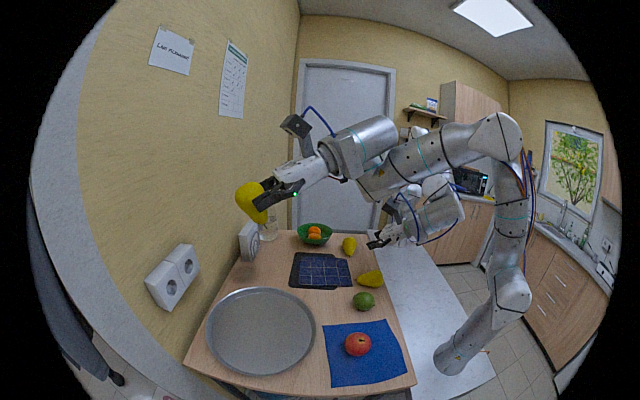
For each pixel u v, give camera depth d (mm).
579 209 551
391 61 1445
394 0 786
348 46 1393
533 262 953
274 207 1479
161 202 313
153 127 246
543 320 608
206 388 346
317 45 1391
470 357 344
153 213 288
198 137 423
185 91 309
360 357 385
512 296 248
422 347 522
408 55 1395
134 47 98
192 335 378
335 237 977
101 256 140
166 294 274
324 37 1348
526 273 1020
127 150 191
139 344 176
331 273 700
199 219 481
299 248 859
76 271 77
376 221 2144
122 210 198
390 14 1036
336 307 554
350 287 644
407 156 406
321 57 1453
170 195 344
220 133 542
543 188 1139
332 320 505
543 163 1100
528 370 400
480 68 1314
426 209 560
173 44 190
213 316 442
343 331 465
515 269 300
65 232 64
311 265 737
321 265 742
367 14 1121
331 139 380
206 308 487
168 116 282
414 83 1532
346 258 811
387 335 447
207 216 527
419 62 1418
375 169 505
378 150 424
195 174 441
